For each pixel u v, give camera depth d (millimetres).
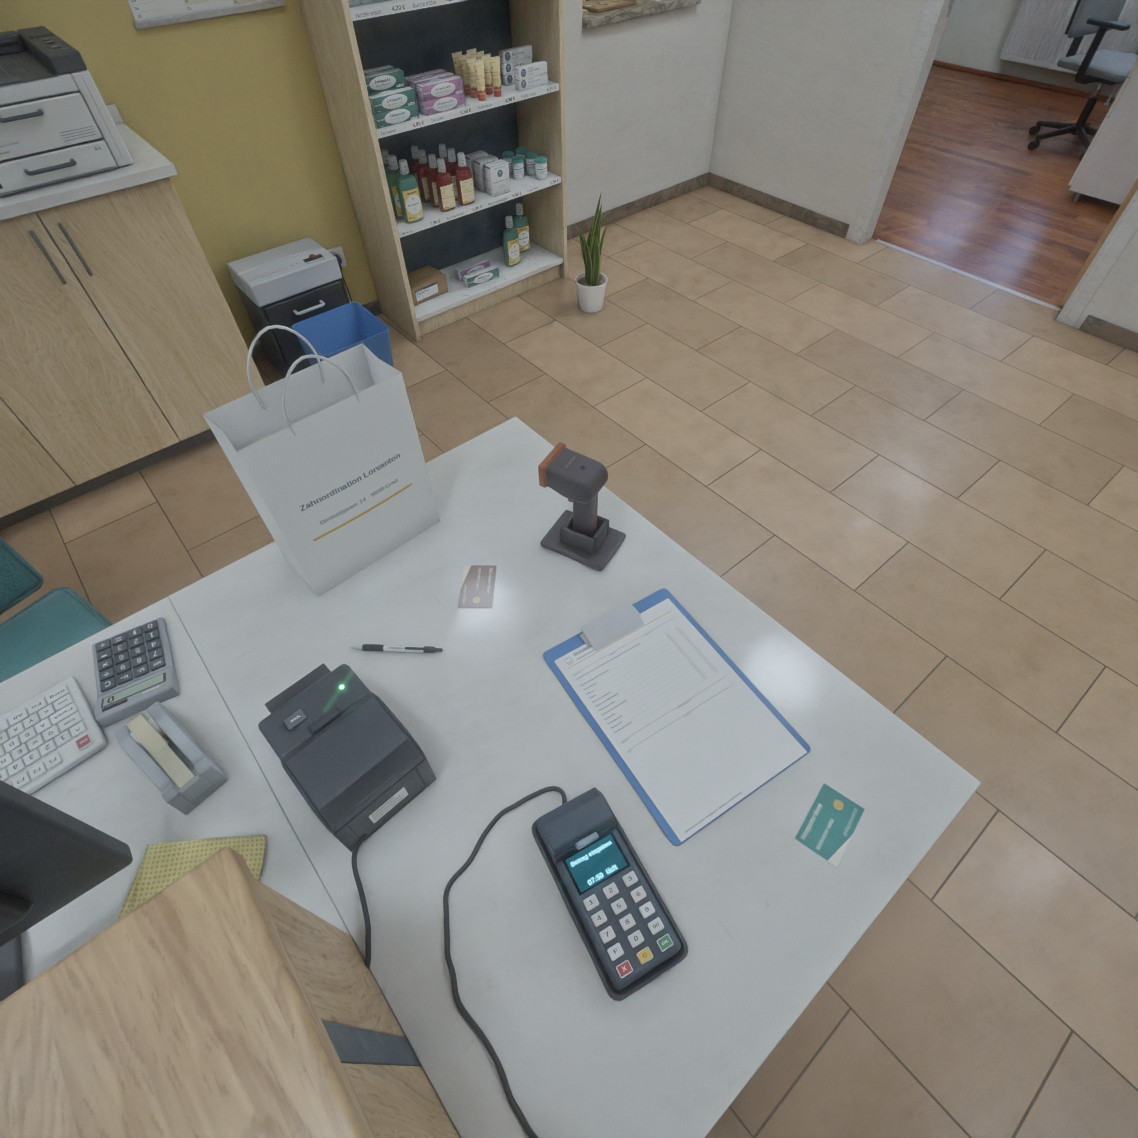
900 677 1722
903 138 3012
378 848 762
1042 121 4260
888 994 1272
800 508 2129
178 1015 382
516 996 667
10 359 1811
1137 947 1316
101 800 804
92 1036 376
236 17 2032
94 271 1816
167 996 388
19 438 1940
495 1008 660
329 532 939
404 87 2250
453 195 2555
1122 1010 1250
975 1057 1207
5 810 520
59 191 1653
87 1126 351
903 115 2892
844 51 2948
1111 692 1684
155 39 1942
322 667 867
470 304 2912
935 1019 1245
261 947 404
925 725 1633
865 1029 1237
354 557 1006
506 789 805
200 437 2372
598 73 2968
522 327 2873
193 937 408
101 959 401
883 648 1780
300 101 2277
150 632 946
